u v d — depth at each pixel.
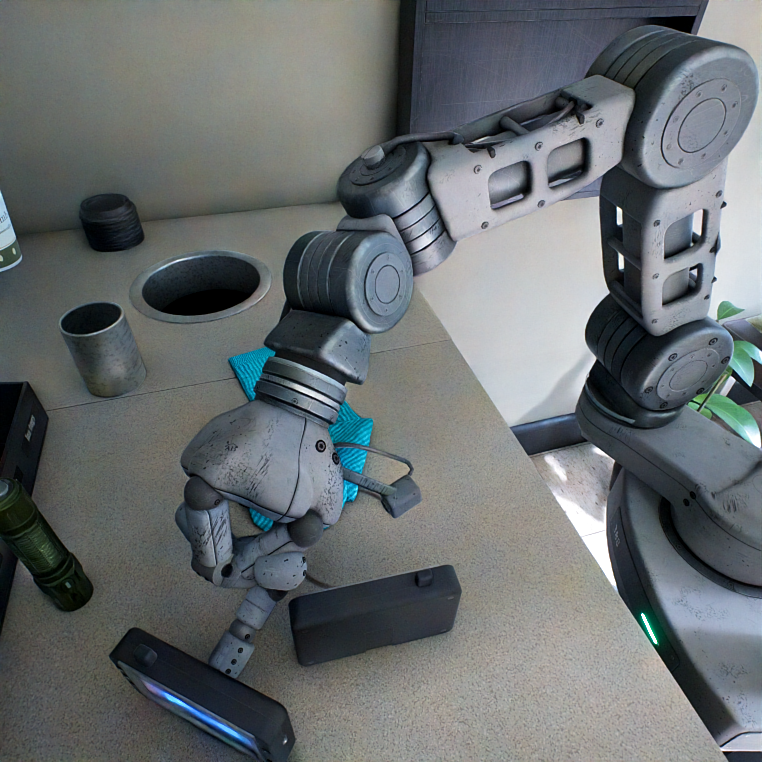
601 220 0.500
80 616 0.410
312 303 0.361
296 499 0.306
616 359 0.571
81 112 0.793
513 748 0.350
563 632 0.407
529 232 1.178
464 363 0.646
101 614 0.411
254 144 0.892
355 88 0.882
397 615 0.361
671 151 0.380
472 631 0.407
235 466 0.304
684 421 0.620
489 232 1.146
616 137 0.377
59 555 0.377
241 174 0.917
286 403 0.334
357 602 0.352
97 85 0.777
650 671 0.388
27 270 0.788
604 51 0.404
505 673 0.385
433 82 0.897
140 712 0.362
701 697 0.495
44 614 0.410
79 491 0.496
